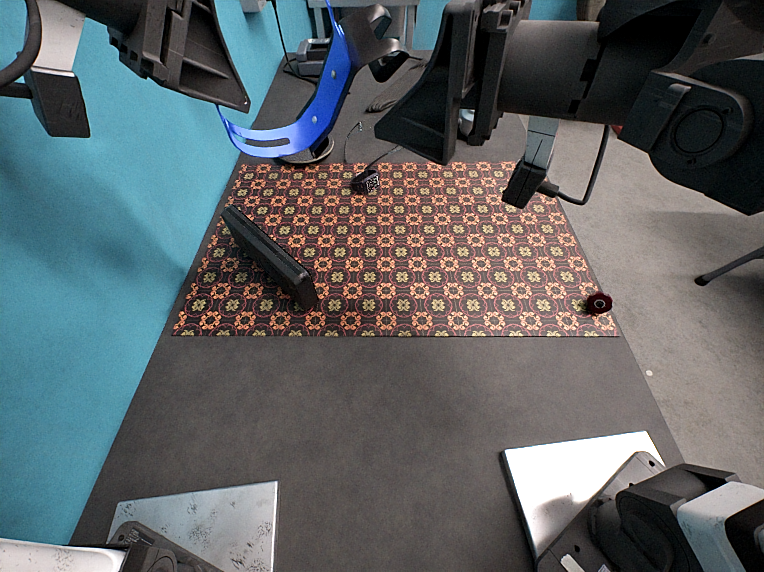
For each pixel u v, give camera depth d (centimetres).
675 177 17.2
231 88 28.8
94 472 40.7
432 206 66.7
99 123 41.5
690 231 181.3
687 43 15.9
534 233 61.7
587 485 37.0
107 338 42.7
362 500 37.9
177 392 45.7
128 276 46.2
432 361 47.6
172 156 55.9
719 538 20.7
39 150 34.3
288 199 69.0
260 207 67.7
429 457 40.3
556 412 43.1
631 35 18.6
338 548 35.4
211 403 44.7
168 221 54.8
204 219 65.9
